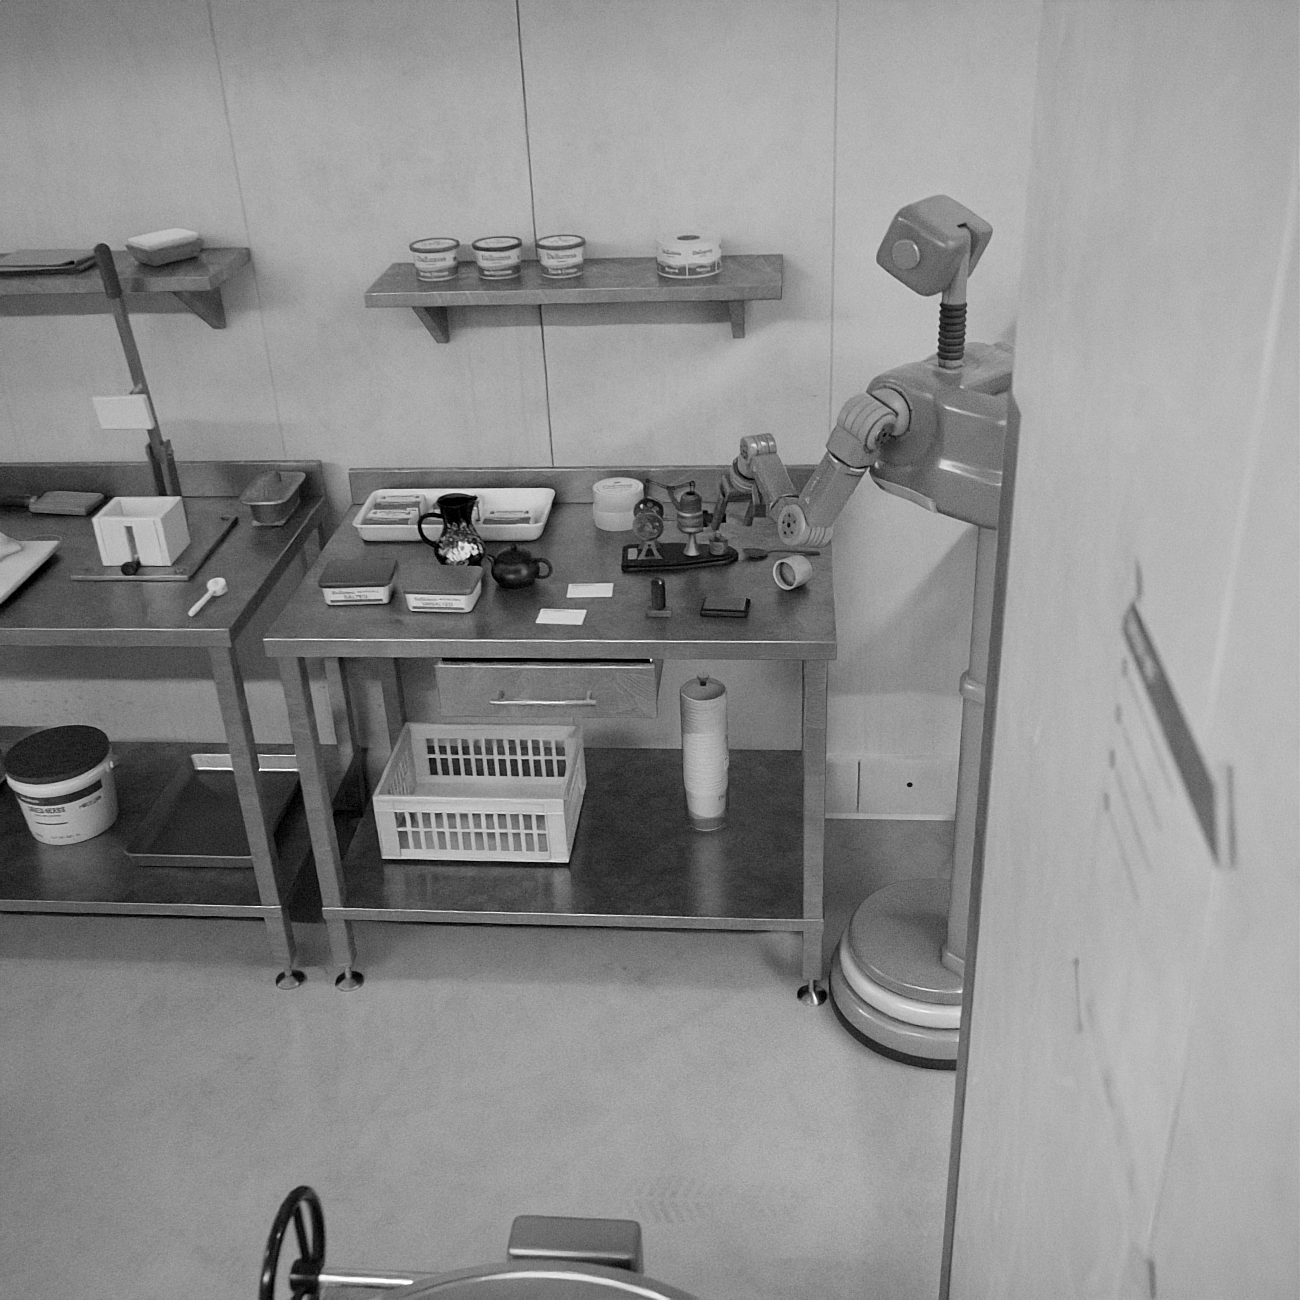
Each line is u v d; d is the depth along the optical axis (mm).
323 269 3076
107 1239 2566
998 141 2828
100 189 3041
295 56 2878
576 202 2960
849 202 2909
